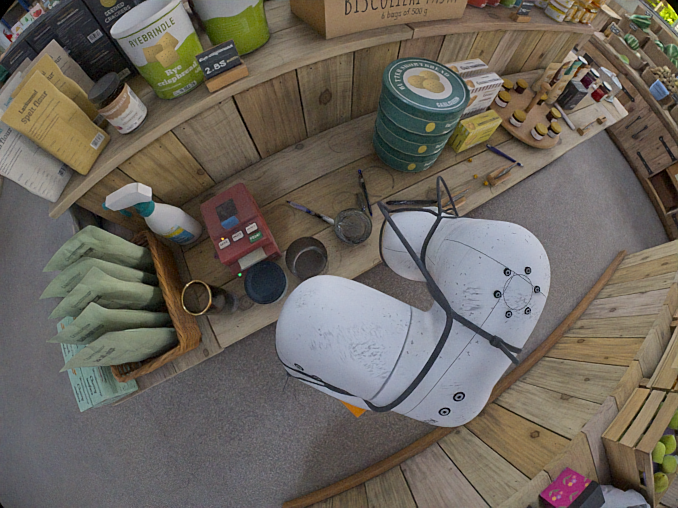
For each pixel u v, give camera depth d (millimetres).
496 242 134
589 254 1250
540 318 1164
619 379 549
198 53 327
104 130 359
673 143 930
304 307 158
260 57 387
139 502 888
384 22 402
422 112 418
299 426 1056
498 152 648
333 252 582
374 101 645
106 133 335
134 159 404
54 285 314
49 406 988
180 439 1016
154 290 480
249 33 351
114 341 318
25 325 1115
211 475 974
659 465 284
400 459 961
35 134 206
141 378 522
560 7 443
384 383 149
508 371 1104
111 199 348
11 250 1262
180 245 608
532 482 460
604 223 1306
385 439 1040
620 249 1261
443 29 437
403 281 1216
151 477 943
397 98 421
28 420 933
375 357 145
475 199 616
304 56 386
